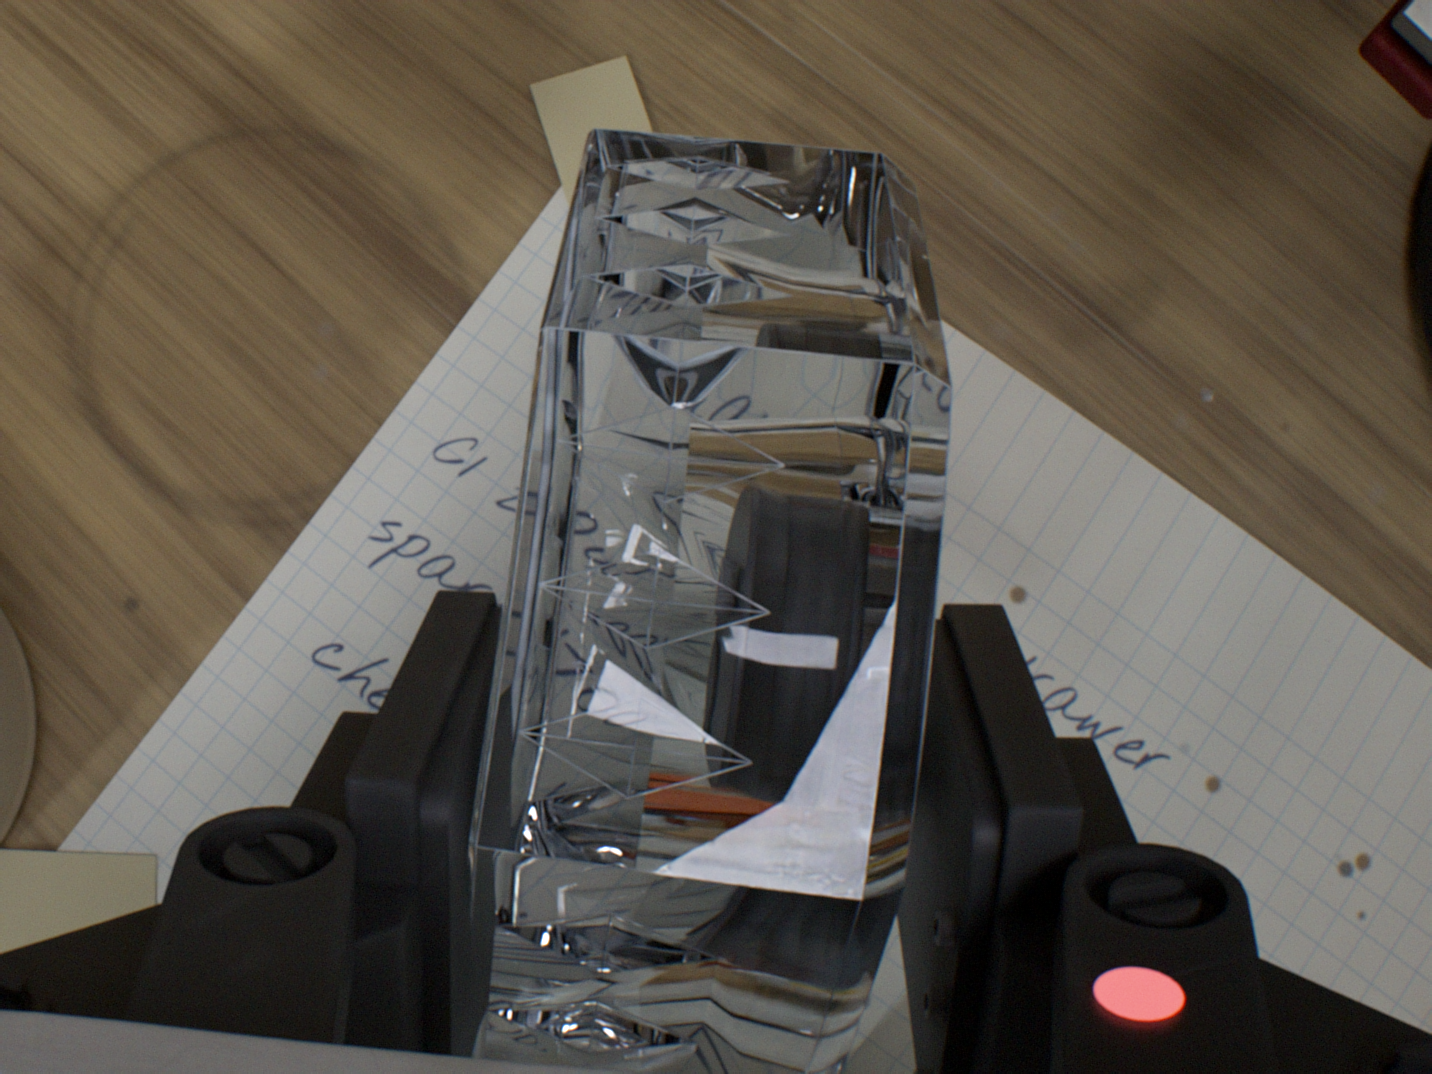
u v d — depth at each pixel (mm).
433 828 109
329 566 223
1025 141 215
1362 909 177
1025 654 197
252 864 104
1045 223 212
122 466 234
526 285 226
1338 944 177
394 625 218
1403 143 201
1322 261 200
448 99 237
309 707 218
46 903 219
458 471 222
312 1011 86
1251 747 186
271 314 235
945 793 112
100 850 220
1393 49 124
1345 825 180
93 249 245
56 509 235
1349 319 197
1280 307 200
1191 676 191
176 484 232
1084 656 195
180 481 232
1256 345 200
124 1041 74
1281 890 181
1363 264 199
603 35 234
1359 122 203
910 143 219
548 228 228
